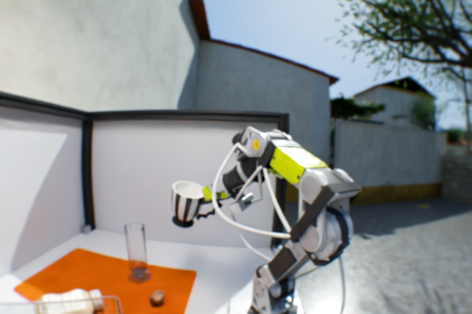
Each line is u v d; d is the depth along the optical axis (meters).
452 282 0.986
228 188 0.474
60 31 0.684
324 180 0.263
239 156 0.473
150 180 0.843
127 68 1.415
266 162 0.372
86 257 0.594
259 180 0.435
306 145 4.357
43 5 0.534
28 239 0.474
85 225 0.800
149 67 1.830
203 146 0.835
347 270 1.630
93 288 0.444
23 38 0.489
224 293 0.524
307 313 1.141
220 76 4.356
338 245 0.251
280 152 0.346
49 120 0.605
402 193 3.872
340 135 3.876
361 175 3.884
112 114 0.812
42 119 0.568
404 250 1.782
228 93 4.360
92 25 0.910
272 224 0.830
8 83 0.469
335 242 0.247
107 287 0.467
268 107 4.354
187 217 0.523
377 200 3.884
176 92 2.848
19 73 0.512
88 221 0.816
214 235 0.840
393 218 2.894
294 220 3.183
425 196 3.863
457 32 1.454
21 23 0.457
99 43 1.016
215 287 0.551
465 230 1.806
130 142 0.843
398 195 3.875
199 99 4.370
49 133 0.610
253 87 4.351
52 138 0.628
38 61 0.599
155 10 1.748
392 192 3.876
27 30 0.497
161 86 2.219
